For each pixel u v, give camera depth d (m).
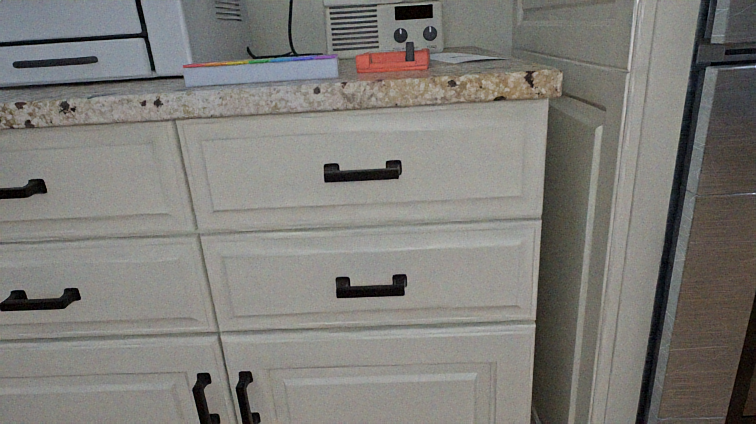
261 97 0.539
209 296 0.682
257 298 0.671
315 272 0.655
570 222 0.769
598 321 0.671
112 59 0.705
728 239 0.554
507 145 0.587
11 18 0.691
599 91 0.631
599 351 0.680
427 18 0.901
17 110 0.552
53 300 0.650
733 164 0.524
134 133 0.601
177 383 0.738
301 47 1.126
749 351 0.605
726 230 0.550
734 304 0.583
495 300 0.662
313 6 1.094
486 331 0.683
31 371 0.726
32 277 0.669
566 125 0.766
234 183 0.613
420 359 0.699
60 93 0.618
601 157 0.657
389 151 0.594
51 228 0.649
